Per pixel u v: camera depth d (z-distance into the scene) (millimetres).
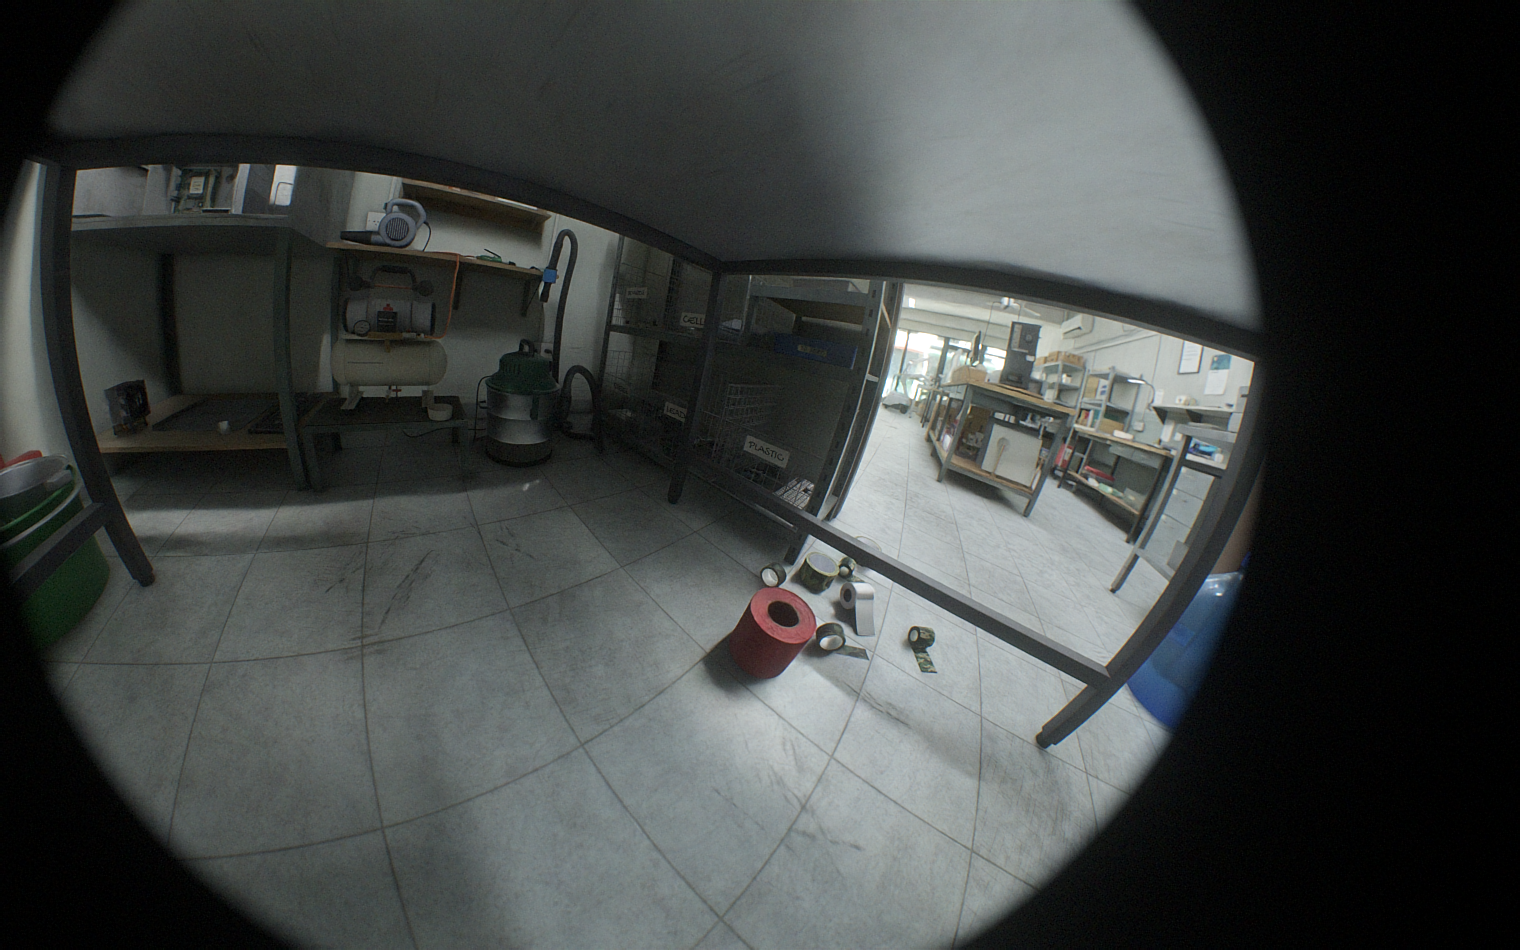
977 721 192
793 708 339
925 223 290
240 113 129
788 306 973
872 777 186
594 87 224
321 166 276
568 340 1732
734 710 349
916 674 344
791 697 362
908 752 202
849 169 259
